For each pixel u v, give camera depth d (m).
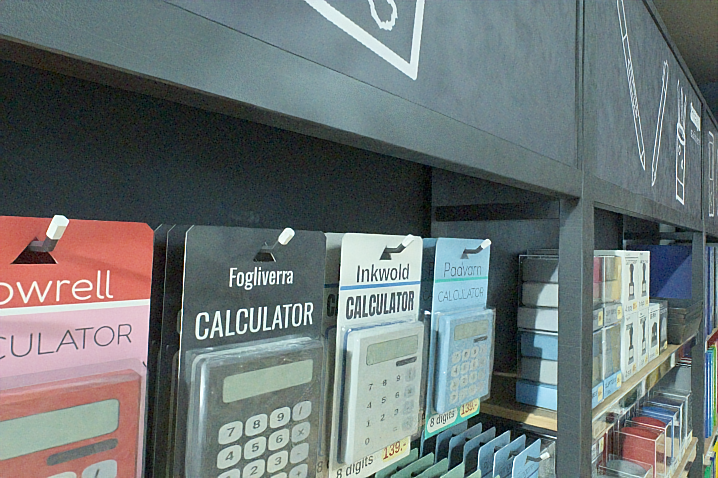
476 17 0.430
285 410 0.302
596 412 0.735
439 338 0.456
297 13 0.274
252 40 0.244
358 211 0.673
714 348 1.987
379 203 0.708
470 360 0.485
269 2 0.259
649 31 0.965
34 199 0.384
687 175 1.332
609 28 0.750
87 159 0.413
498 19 0.463
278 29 0.263
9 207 0.372
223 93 0.232
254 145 0.542
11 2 0.169
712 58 2.970
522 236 1.089
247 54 0.242
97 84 0.419
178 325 0.281
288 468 0.306
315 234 0.330
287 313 0.316
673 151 1.169
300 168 0.593
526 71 0.513
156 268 0.286
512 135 0.487
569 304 0.642
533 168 0.514
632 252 0.954
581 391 0.632
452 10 0.400
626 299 0.922
